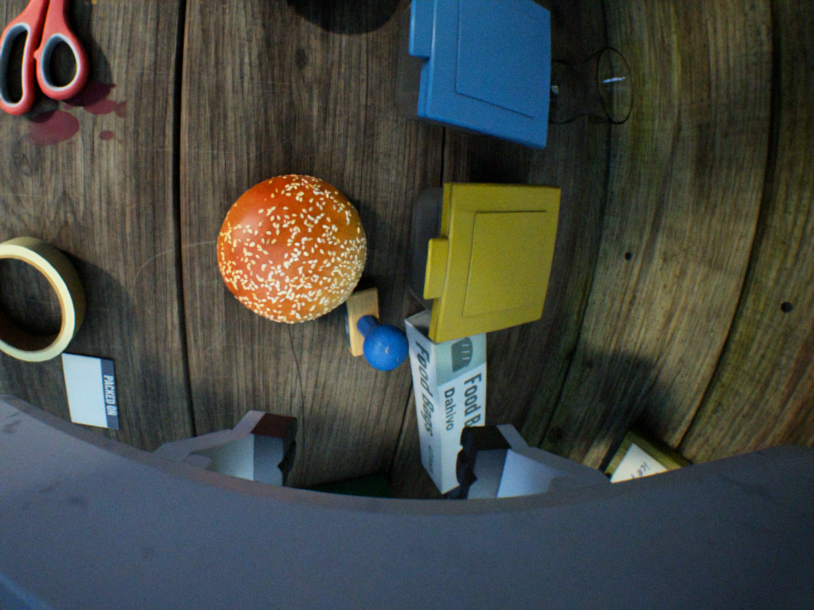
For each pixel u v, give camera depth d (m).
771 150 0.114
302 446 0.298
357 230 0.224
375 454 0.316
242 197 0.223
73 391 0.250
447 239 0.205
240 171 0.242
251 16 0.222
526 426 0.384
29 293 0.232
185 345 0.267
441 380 0.246
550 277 0.311
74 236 0.231
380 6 0.233
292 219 0.207
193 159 0.235
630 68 0.238
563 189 0.293
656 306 0.225
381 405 0.302
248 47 0.226
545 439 0.339
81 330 0.244
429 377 0.260
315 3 0.226
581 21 0.263
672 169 0.209
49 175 0.220
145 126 0.225
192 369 0.265
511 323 0.227
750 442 0.107
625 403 0.241
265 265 0.208
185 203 0.240
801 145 0.092
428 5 0.174
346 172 0.254
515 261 0.215
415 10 0.174
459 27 0.178
